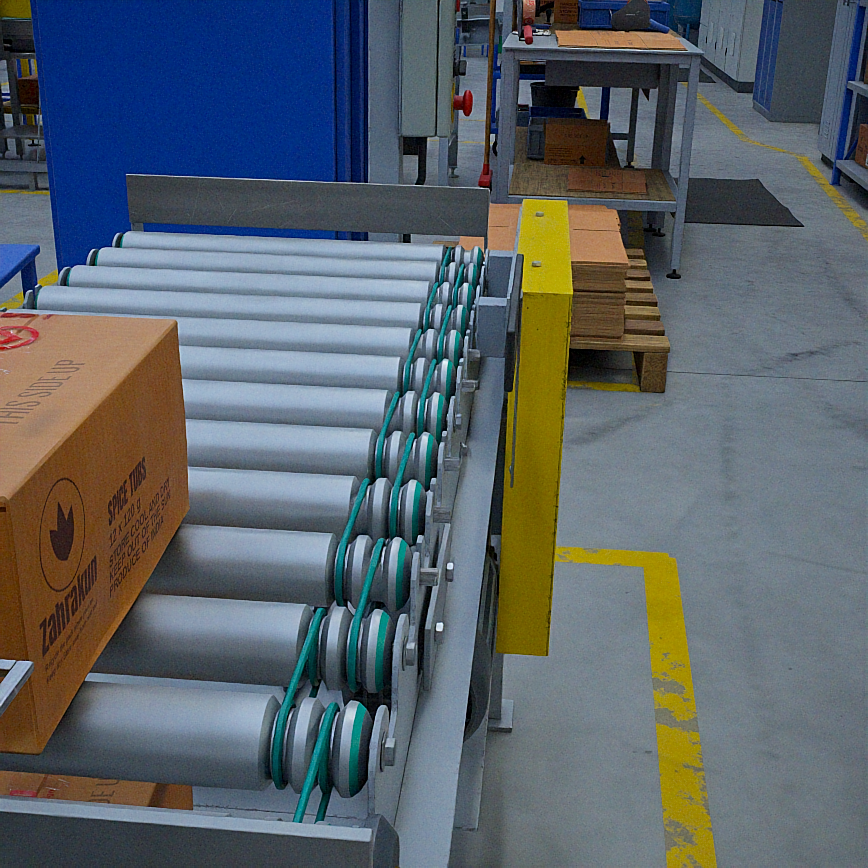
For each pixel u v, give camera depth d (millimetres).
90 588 632
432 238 5222
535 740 1927
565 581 2414
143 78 3369
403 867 678
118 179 3486
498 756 1887
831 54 7181
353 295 1400
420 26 1755
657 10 5356
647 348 3408
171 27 3308
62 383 662
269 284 1410
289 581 784
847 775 1862
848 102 6481
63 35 3344
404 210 1609
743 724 1979
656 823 1750
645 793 1812
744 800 1802
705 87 11310
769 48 9224
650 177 5043
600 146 5476
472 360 1237
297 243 1589
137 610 708
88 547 623
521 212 1563
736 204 6022
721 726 1973
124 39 3333
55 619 584
